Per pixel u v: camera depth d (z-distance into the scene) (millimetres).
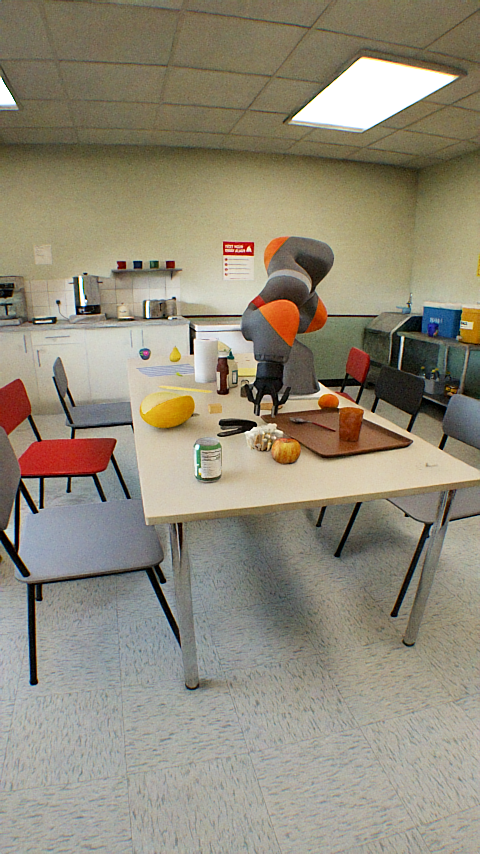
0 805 906
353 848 841
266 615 1620
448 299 4369
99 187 3854
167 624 1565
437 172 4186
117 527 1423
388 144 3676
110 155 3764
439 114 2893
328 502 1058
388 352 4511
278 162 4124
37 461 1935
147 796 957
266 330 1277
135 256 4178
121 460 3044
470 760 1035
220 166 4023
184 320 3933
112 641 1472
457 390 3811
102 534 1380
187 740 1115
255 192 4193
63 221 3897
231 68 2320
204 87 2583
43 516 1476
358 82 2440
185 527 1060
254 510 1017
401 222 4642
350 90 2563
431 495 1652
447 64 2152
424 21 1759
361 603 1680
